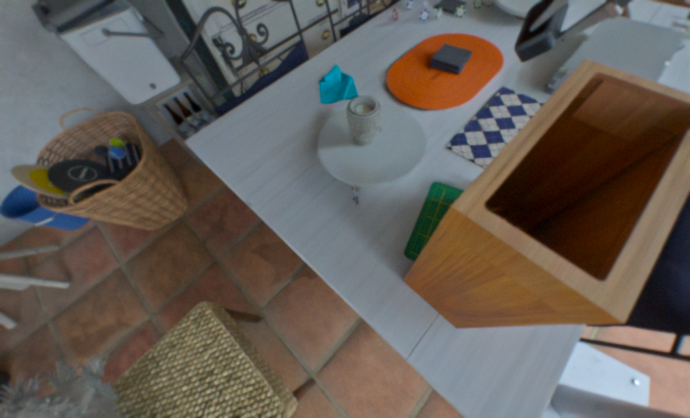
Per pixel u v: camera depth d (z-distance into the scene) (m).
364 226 0.547
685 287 0.402
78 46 1.000
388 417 0.982
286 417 0.635
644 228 0.176
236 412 0.648
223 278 1.306
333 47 0.901
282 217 0.573
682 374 0.981
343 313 1.180
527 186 0.424
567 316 0.185
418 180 0.595
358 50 0.880
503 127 0.651
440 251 0.268
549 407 0.952
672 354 0.395
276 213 0.580
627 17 0.788
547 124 0.229
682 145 0.207
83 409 0.548
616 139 0.293
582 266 0.224
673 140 0.253
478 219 0.189
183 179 1.654
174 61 1.439
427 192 0.577
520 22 0.891
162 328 1.208
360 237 0.535
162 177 1.275
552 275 0.166
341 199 0.585
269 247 1.372
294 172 0.635
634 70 0.632
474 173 0.593
